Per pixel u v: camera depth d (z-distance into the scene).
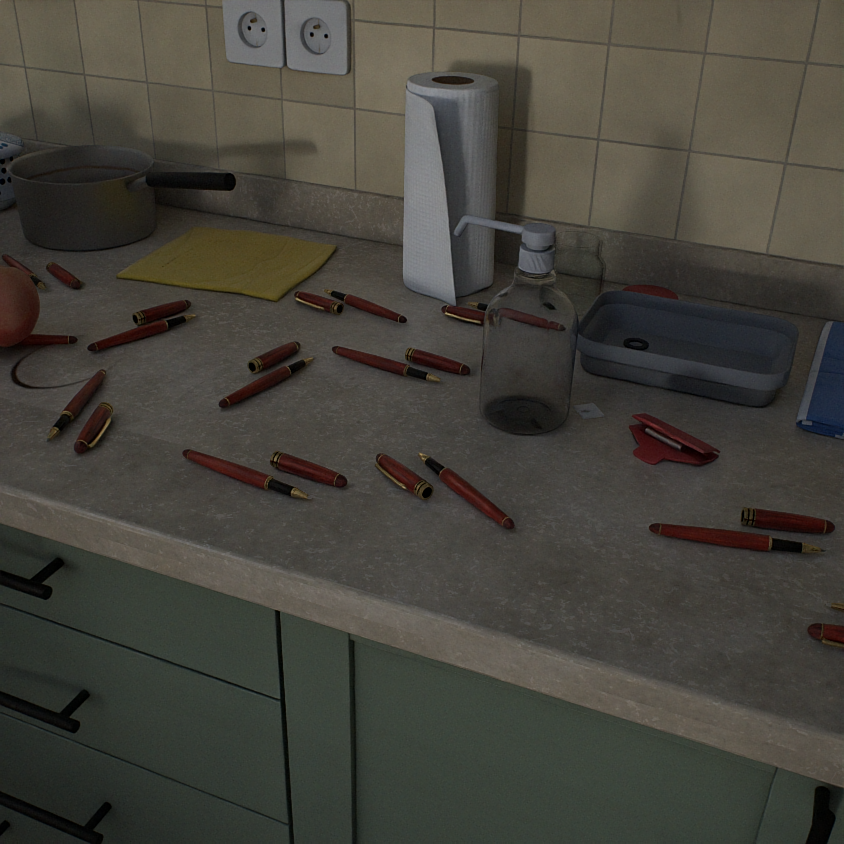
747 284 1.096
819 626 0.630
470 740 0.784
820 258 1.061
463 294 1.106
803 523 0.729
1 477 0.768
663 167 1.081
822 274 1.060
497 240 1.187
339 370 0.942
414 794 0.841
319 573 0.678
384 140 1.193
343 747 0.837
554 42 1.065
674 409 0.895
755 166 1.044
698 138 1.053
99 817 1.013
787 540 0.711
